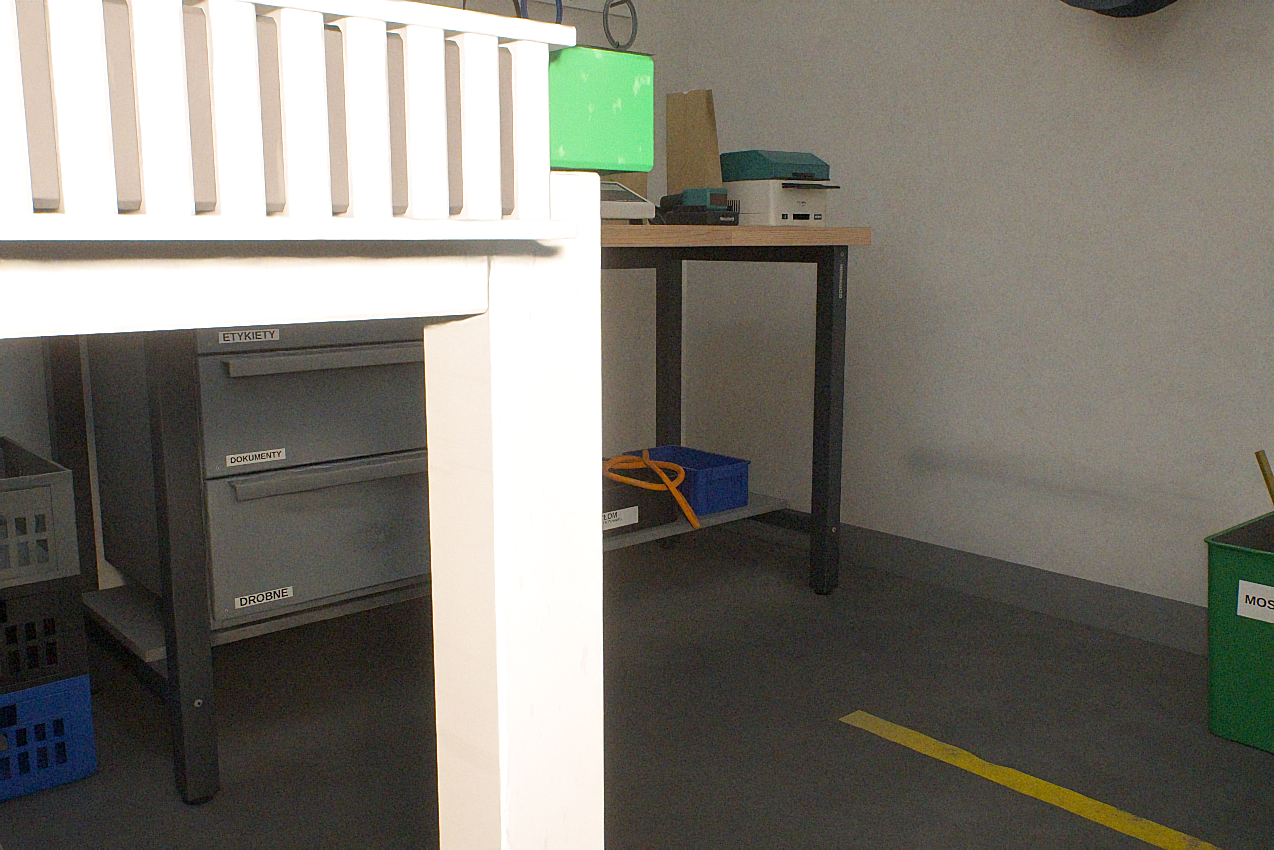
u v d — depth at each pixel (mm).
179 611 1612
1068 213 2376
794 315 2970
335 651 2291
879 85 2694
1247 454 2161
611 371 3111
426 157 216
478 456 290
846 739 1885
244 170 194
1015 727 1930
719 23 3057
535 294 285
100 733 1912
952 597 2629
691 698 2054
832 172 2827
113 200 181
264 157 199
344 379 1736
